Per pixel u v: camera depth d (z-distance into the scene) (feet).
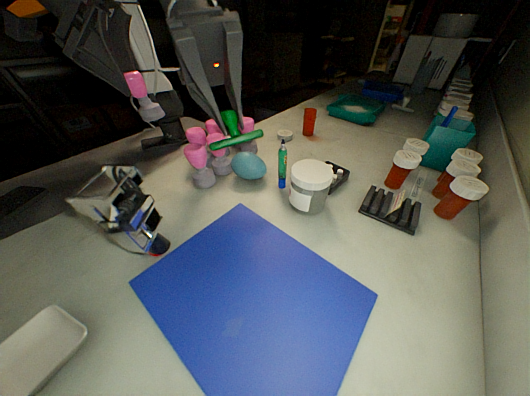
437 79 3.244
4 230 1.151
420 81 3.384
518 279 0.706
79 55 1.004
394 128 2.106
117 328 0.704
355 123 2.168
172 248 0.948
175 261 0.885
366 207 1.130
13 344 0.629
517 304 0.661
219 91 10.552
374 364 0.656
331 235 1.039
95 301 0.765
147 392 0.589
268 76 11.637
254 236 1.000
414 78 3.418
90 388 0.591
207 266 0.873
